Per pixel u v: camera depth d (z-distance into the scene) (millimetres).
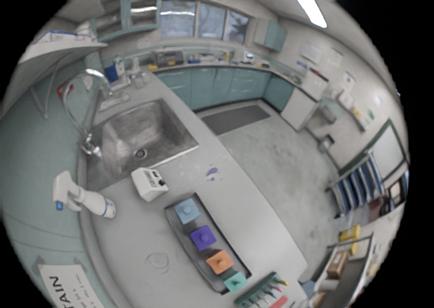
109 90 296
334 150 1705
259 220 340
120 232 279
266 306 148
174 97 696
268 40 1416
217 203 367
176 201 339
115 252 238
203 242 236
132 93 733
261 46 1807
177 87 1390
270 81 2146
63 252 87
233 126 1946
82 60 364
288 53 1623
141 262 239
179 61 1172
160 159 435
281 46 1612
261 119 2183
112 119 558
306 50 1175
